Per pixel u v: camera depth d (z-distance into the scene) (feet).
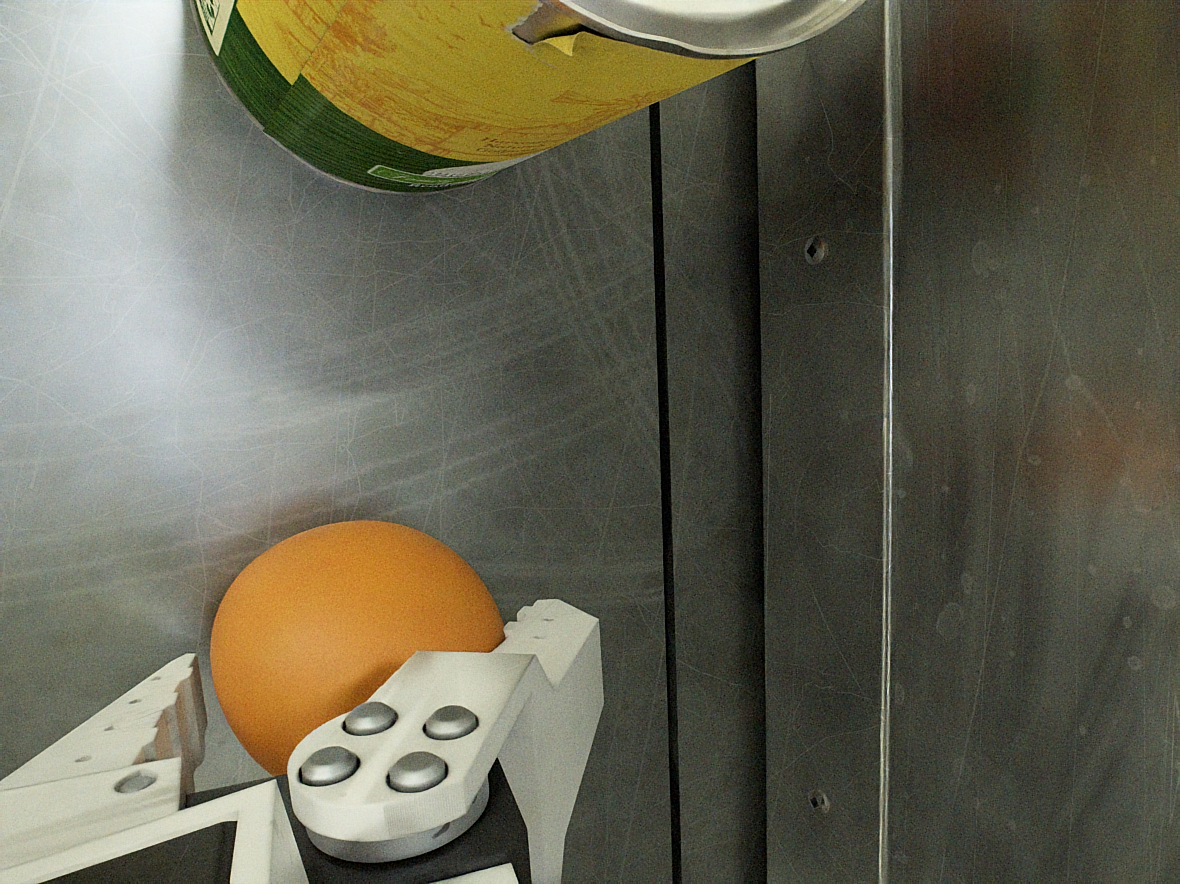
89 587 0.497
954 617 0.565
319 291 0.546
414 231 0.573
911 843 0.617
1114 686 0.471
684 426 0.696
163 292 0.502
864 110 0.579
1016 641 0.525
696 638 0.722
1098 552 0.473
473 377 0.603
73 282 0.479
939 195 0.544
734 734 0.753
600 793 0.689
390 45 0.327
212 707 0.537
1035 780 0.521
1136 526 0.453
